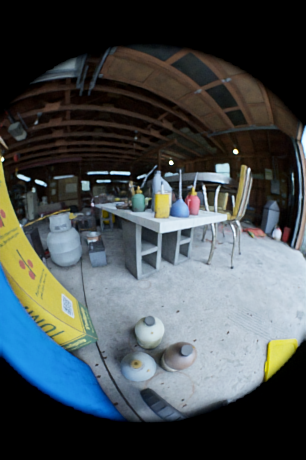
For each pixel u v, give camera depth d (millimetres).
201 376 132
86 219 1602
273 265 644
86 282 655
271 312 256
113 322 403
